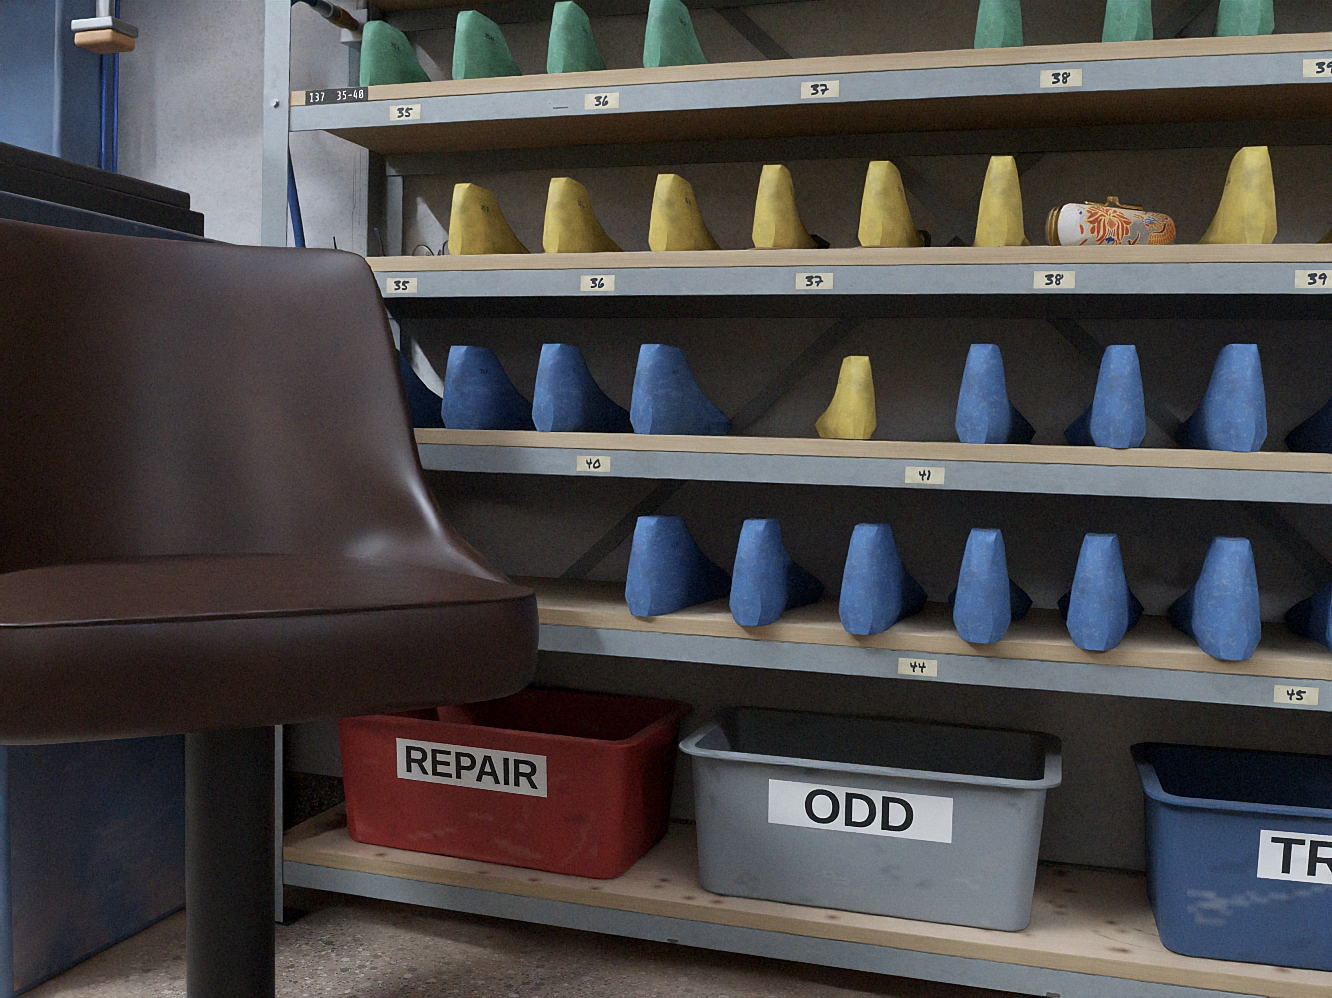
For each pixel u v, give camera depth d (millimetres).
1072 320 1520
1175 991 1255
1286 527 1460
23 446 1180
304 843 1565
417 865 1501
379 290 1363
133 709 879
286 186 1506
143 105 1916
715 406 1543
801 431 1642
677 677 1706
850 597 1310
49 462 1204
